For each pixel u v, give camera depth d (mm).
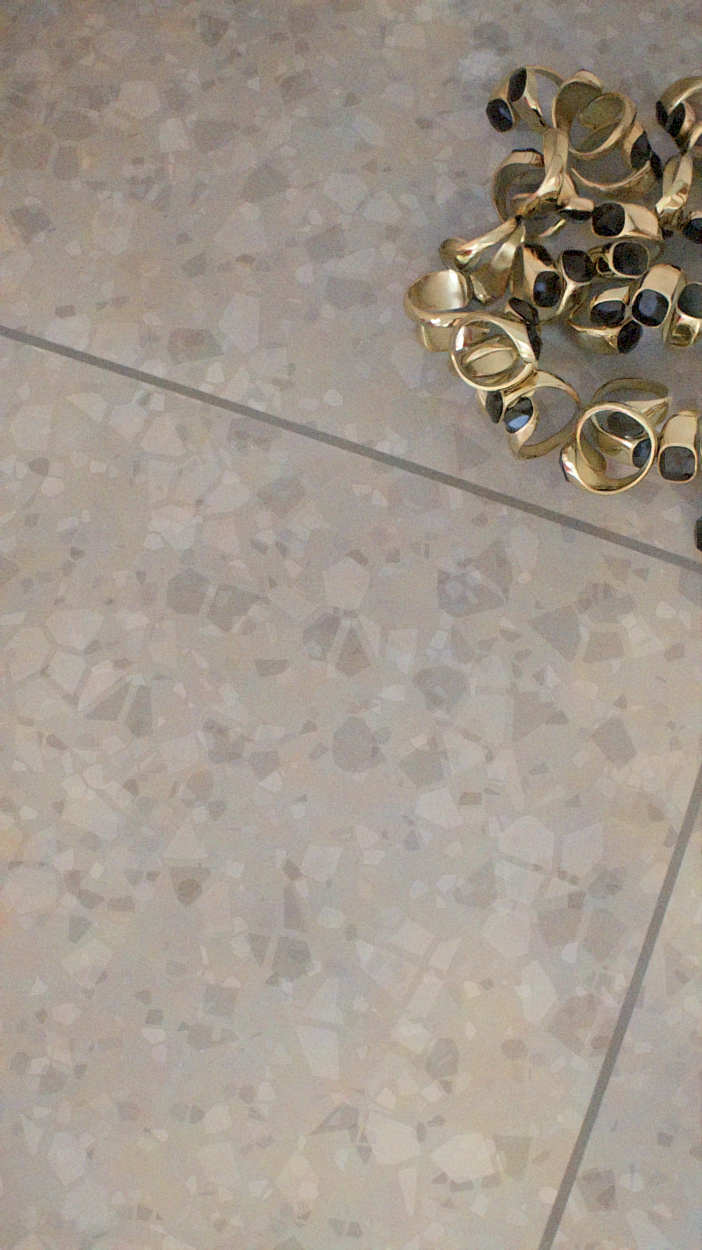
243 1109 382
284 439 423
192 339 430
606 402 404
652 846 398
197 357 429
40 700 406
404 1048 386
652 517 419
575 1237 375
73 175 442
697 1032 387
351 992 389
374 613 412
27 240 437
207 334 430
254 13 455
